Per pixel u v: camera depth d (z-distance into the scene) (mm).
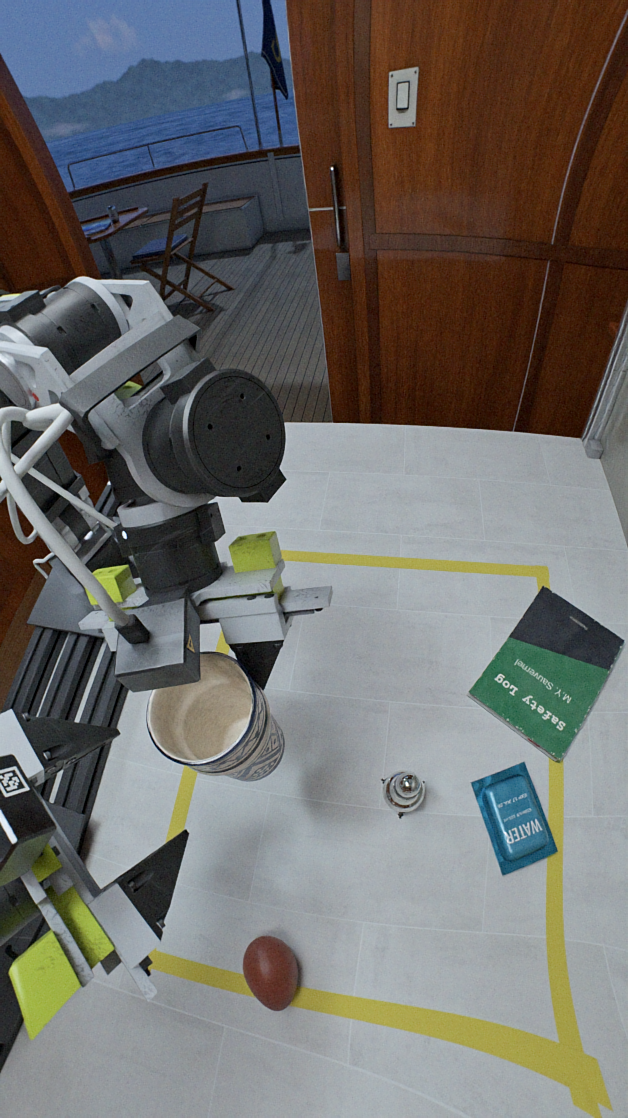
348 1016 370
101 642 676
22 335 196
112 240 3794
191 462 194
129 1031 380
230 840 498
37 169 919
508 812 452
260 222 3944
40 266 1155
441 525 737
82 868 213
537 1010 355
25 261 1141
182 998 392
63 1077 370
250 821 510
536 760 507
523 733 517
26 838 142
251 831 503
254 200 3696
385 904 436
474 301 1105
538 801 464
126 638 224
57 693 601
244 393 209
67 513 550
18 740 226
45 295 249
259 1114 341
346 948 411
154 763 564
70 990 165
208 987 397
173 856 245
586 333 1089
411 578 686
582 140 734
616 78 676
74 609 669
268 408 221
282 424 229
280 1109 340
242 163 3502
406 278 1092
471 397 1371
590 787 473
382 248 1029
